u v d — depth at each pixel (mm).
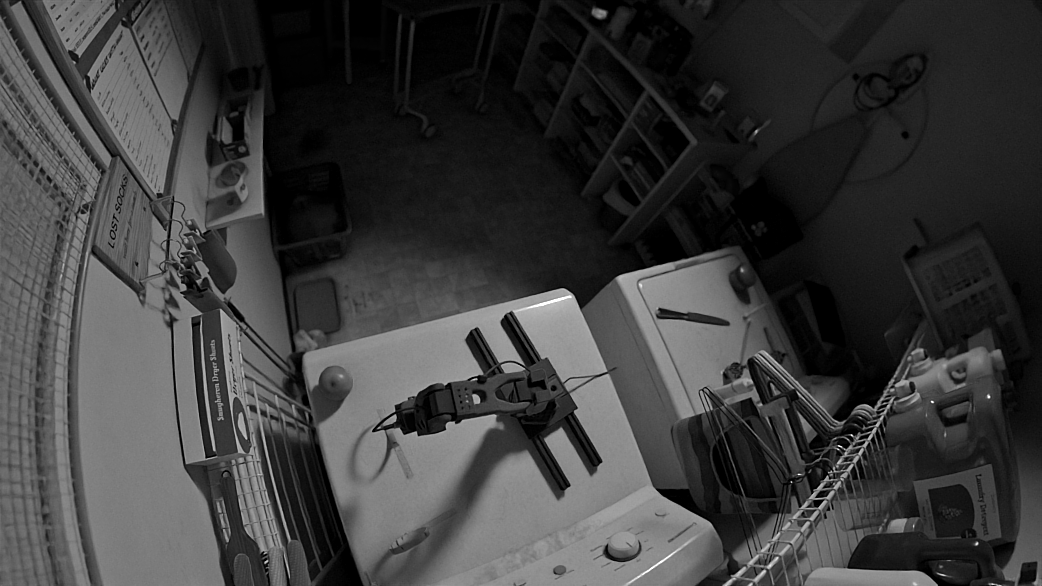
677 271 1090
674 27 1722
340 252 1817
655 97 1533
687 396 920
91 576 150
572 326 907
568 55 2303
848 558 431
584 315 1228
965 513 210
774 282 1701
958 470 236
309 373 741
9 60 146
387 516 657
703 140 1423
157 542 311
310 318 1718
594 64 1901
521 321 886
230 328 582
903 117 810
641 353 993
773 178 1485
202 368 524
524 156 2460
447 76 2296
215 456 492
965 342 416
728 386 862
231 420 487
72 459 182
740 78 1514
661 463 981
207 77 829
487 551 661
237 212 800
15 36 115
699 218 1892
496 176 2325
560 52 2285
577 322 914
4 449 130
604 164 2106
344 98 2412
